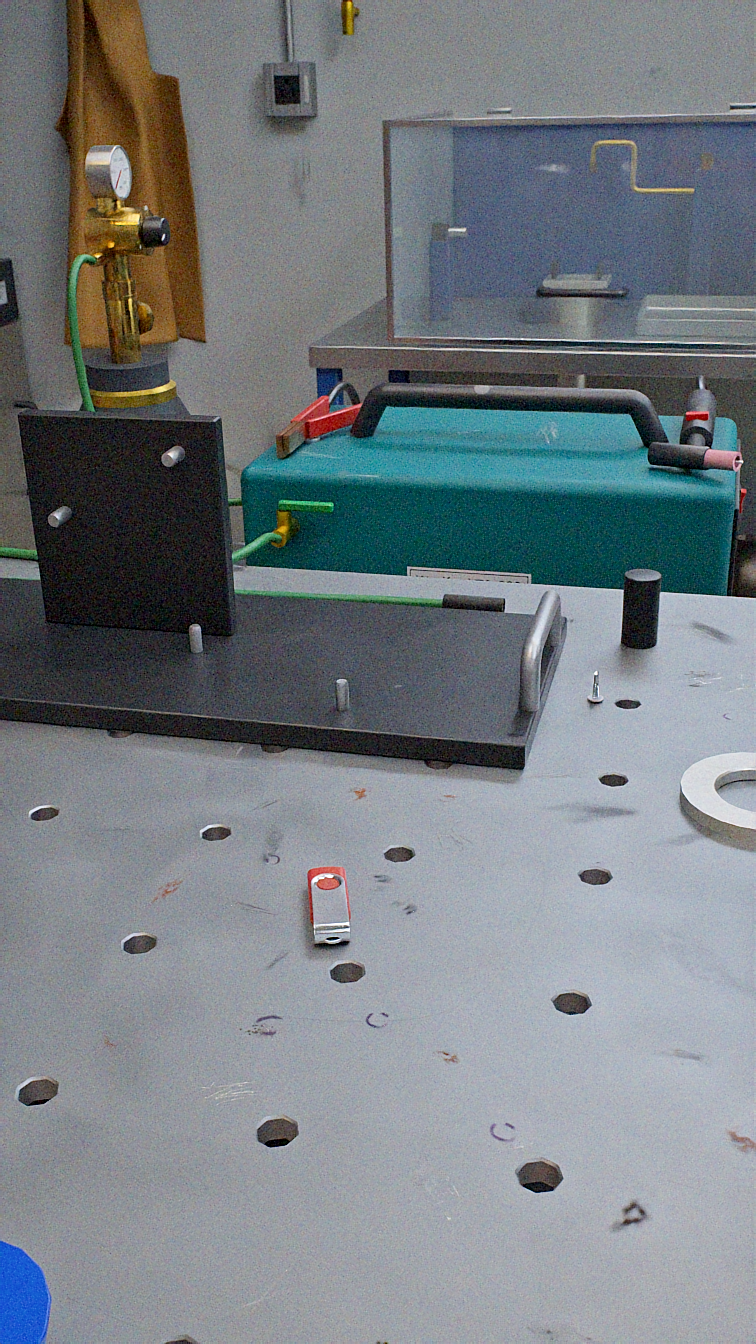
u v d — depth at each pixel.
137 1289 0.437
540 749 0.777
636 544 1.108
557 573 1.135
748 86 2.625
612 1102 0.510
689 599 0.989
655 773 0.747
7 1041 0.552
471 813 0.712
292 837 0.694
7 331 3.127
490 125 2.180
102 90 2.907
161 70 2.890
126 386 1.264
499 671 0.841
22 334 3.226
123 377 1.260
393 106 2.803
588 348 2.300
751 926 0.612
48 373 3.251
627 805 0.715
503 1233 0.454
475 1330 0.419
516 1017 0.558
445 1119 0.504
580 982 0.578
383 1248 0.450
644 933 0.609
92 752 0.788
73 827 0.709
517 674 0.836
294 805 0.724
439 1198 0.469
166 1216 0.465
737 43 2.599
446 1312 0.426
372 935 0.613
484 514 1.130
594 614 0.967
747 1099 0.510
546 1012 0.560
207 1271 0.443
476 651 0.871
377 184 2.876
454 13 2.701
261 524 1.185
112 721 0.810
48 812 0.732
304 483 1.159
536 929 0.614
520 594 1.008
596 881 0.665
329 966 0.593
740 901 0.631
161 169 2.964
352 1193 0.472
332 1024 0.556
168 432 0.853
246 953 0.603
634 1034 0.546
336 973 0.597
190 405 3.194
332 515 1.165
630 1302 0.428
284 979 0.585
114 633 0.915
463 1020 0.557
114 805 0.729
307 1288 0.436
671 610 0.970
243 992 0.577
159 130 2.923
